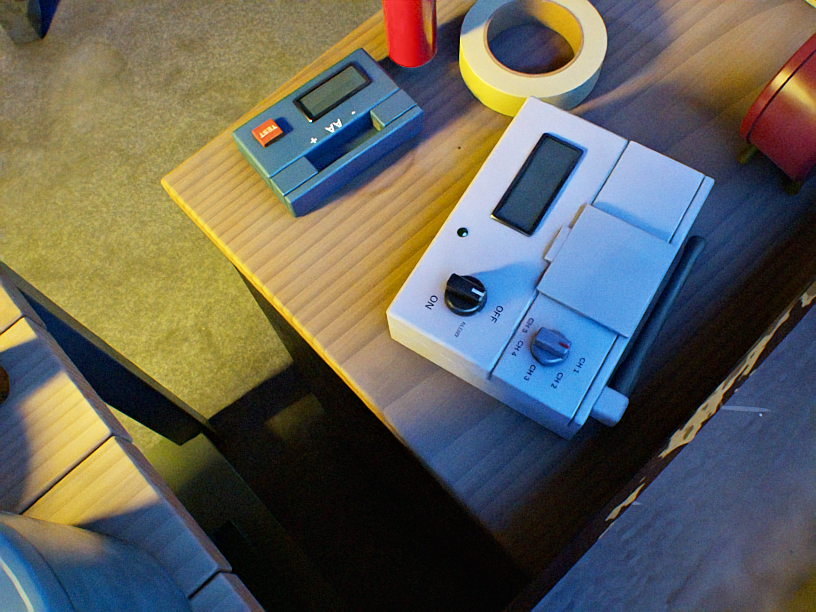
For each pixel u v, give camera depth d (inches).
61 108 62.16
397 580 47.34
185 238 57.05
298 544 48.44
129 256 56.72
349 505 49.18
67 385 18.35
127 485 17.38
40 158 60.42
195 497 45.20
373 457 39.28
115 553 14.53
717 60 20.92
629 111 20.43
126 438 18.69
